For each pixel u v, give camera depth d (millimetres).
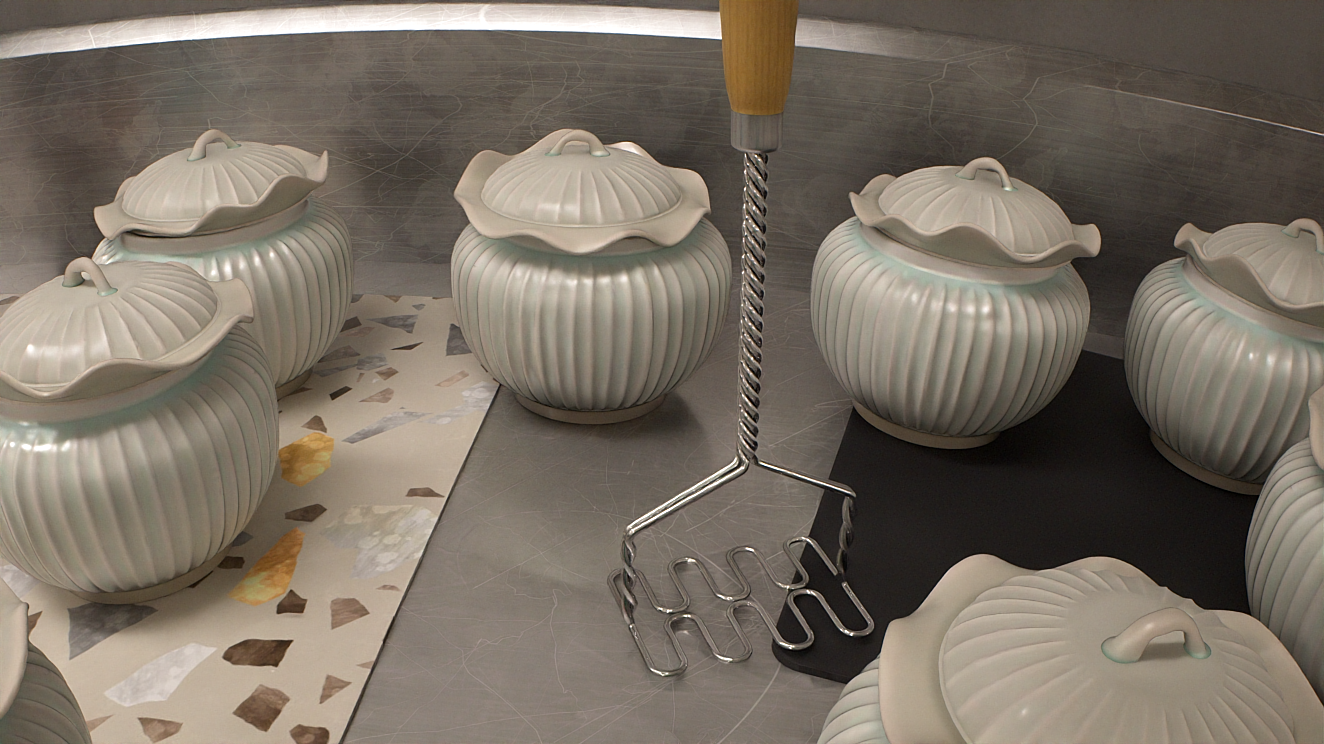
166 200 474
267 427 422
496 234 462
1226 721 225
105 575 405
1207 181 550
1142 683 230
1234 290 439
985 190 450
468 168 500
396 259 688
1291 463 368
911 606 435
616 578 452
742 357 363
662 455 518
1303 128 513
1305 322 423
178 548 408
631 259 469
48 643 425
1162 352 472
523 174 470
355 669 412
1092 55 534
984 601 264
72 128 649
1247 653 244
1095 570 288
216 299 403
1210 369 450
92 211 691
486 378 568
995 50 537
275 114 629
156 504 386
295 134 636
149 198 478
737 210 628
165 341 373
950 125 565
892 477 501
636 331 477
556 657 419
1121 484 502
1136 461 518
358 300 643
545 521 481
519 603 442
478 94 603
